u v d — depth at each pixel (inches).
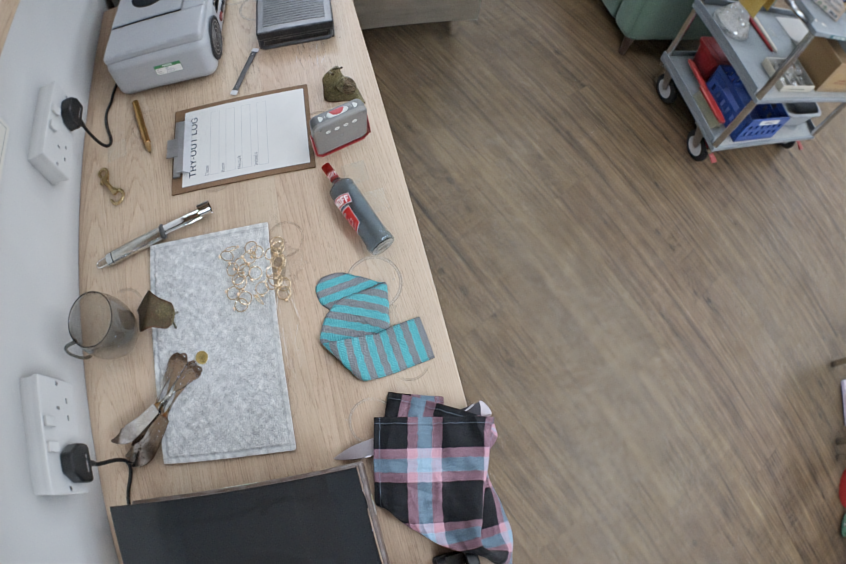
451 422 25.57
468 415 25.73
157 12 28.51
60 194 26.85
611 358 59.45
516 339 59.87
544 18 76.07
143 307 26.04
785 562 50.56
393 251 28.97
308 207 29.63
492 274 62.18
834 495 53.26
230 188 29.90
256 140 30.80
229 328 27.17
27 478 17.64
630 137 69.31
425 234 63.45
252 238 28.77
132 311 27.42
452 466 25.36
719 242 64.82
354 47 33.47
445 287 61.51
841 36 36.48
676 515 53.49
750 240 65.21
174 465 24.94
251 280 27.83
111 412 25.58
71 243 27.65
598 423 57.05
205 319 27.27
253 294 27.17
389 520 24.63
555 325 60.51
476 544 22.53
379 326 27.14
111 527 23.54
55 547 17.76
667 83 68.34
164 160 30.45
